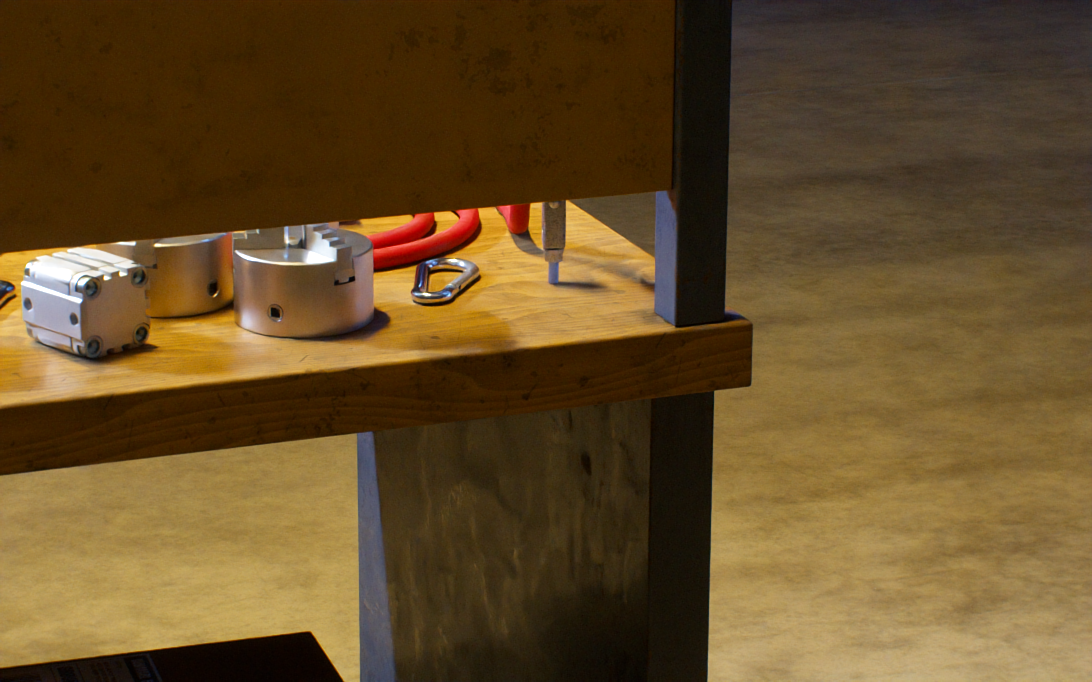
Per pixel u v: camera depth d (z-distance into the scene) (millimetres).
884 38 7313
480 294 2338
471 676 2738
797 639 3923
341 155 2139
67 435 2111
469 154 2173
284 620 3972
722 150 2234
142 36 2066
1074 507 4373
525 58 2168
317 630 3942
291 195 2134
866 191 5995
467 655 2743
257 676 2684
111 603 4023
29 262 2205
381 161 2151
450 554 2758
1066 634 3943
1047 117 6576
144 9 2061
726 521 4314
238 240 2247
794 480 4471
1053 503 4388
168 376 2149
